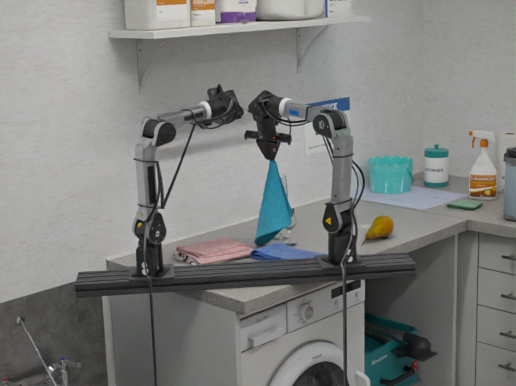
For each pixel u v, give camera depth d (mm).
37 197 2765
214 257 2904
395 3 3905
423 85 4127
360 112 3831
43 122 2746
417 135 4149
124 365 3012
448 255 3408
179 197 3173
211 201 3284
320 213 3490
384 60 3902
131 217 3033
